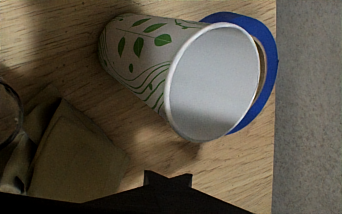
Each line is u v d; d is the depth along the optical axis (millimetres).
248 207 573
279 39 544
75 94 385
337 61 486
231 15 435
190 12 428
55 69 367
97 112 403
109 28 374
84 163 371
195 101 368
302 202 597
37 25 347
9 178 339
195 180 501
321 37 493
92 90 393
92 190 374
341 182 533
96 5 371
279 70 560
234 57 350
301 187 591
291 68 543
